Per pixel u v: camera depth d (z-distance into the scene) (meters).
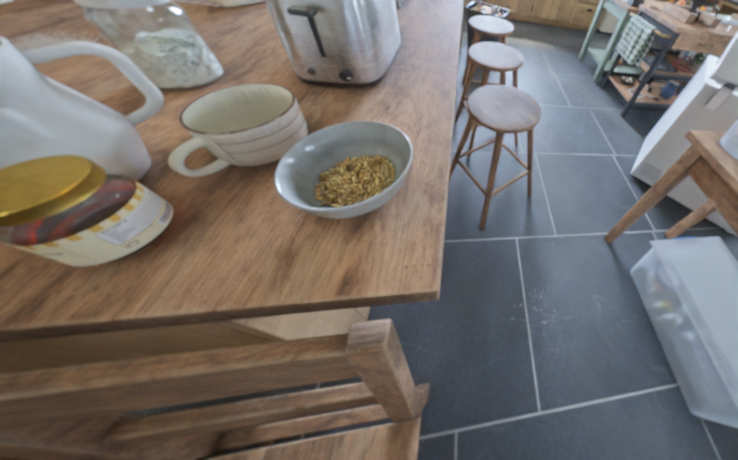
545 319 1.027
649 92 2.412
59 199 0.196
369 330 0.241
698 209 1.238
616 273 1.220
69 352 0.360
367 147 0.374
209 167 0.305
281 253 0.275
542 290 1.106
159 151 0.336
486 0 3.538
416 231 0.318
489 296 1.053
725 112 1.238
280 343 0.236
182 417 0.317
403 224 0.322
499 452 0.755
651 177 1.719
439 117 0.490
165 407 0.709
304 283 0.259
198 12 0.622
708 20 1.886
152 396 0.229
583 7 3.775
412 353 0.882
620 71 2.688
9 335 0.210
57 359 0.377
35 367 0.392
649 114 2.427
